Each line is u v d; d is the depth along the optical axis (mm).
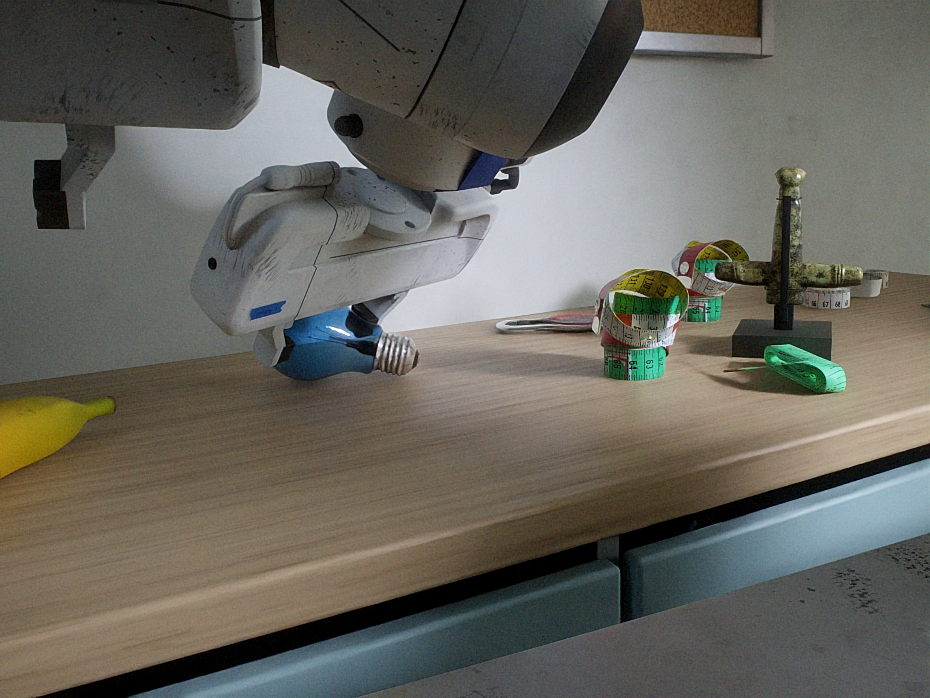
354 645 282
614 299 485
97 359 568
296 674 271
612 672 168
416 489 323
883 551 214
